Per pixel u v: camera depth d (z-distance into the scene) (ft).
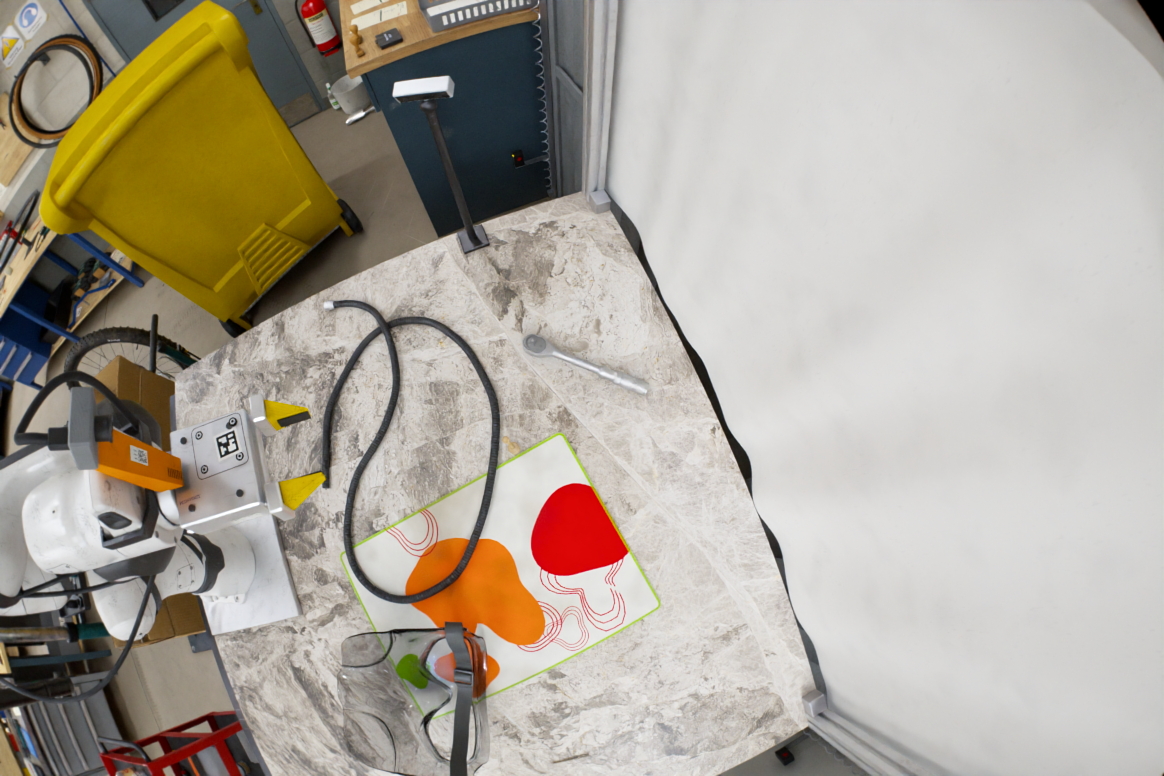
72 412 0.407
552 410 2.629
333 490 2.537
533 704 2.179
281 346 2.816
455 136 4.380
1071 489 0.480
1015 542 0.693
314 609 2.337
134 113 1.877
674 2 1.262
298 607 2.309
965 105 0.499
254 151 3.629
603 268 2.871
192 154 2.984
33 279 4.768
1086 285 0.368
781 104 1.056
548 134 4.664
